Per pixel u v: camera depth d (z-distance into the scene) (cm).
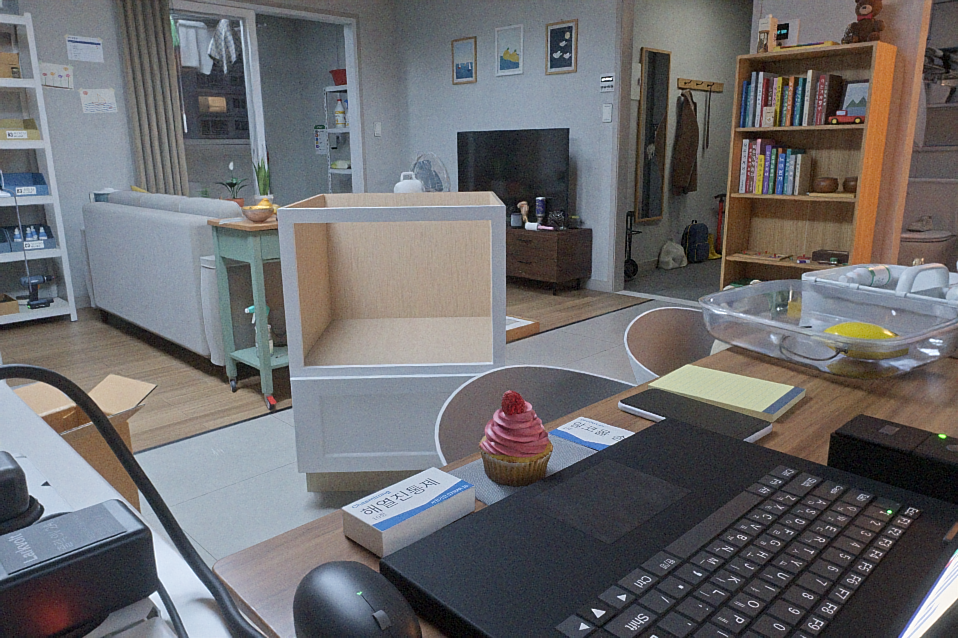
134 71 467.1
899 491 54.8
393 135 631.9
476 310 255.5
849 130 370.3
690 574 44.4
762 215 411.2
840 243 383.3
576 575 44.6
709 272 574.0
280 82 723.2
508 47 526.8
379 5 599.5
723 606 41.4
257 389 306.0
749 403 76.9
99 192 441.2
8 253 403.6
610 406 78.9
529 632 39.4
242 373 328.2
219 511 202.9
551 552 47.2
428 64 593.3
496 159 527.6
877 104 342.0
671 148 587.5
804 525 49.9
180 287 320.3
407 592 44.6
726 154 659.0
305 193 764.5
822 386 84.6
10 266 438.3
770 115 374.2
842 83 368.7
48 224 449.4
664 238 602.8
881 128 352.2
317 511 202.2
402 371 195.6
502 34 528.7
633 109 538.9
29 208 440.5
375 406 196.3
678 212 612.7
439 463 200.4
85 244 415.6
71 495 41.2
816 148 383.5
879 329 89.5
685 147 580.7
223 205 312.5
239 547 184.4
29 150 433.6
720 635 38.8
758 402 77.1
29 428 51.3
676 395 79.5
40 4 427.6
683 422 69.0
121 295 382.0
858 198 345.7
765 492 54.7
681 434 66.1
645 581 43.7
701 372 87.5
